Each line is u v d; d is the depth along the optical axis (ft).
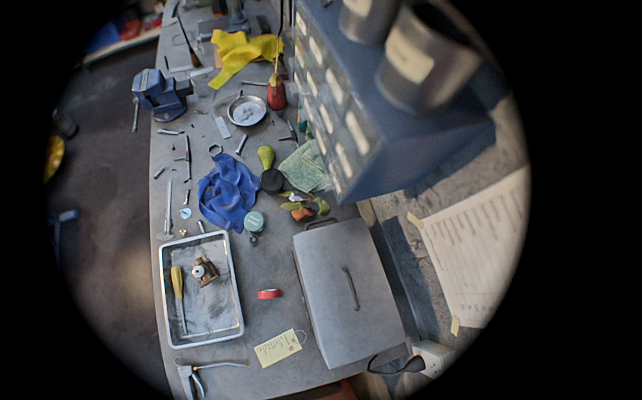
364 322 1.278
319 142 1.396
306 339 1.834
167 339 1.814
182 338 1.807
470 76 0.564
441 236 1.166
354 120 0.846
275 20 3.713
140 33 7.285
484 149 0.801
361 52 0.846
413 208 1.393
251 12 3.847
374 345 1.222
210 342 1.712
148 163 5.756
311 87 1.282
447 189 1.067
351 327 1.269
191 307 1.928
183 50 3.407
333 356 1.204
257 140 2.663
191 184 2.435
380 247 1.979
